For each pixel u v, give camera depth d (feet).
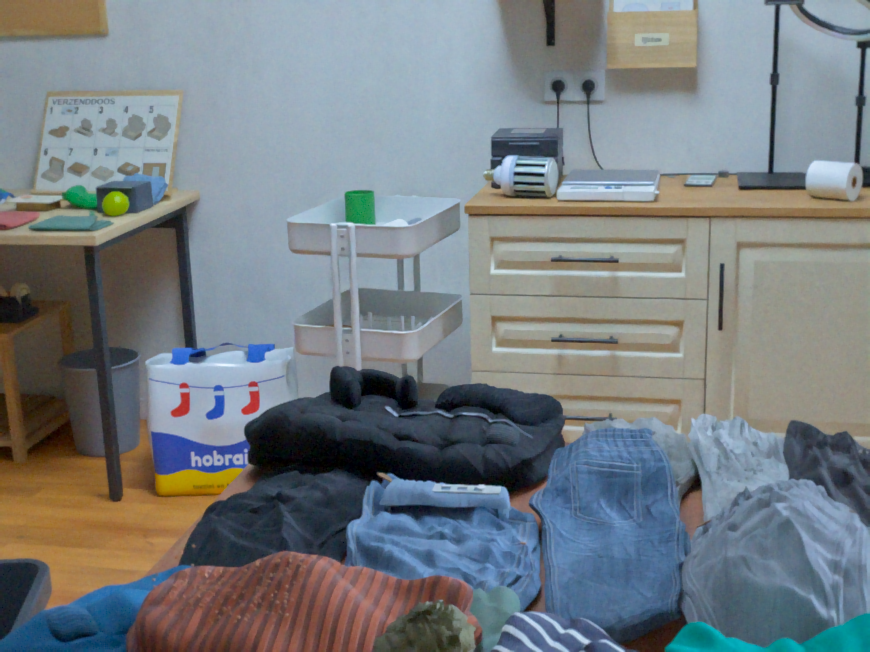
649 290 10.424
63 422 13.227
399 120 12.151
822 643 3.386
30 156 13.051
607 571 4.169
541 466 5.093
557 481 4.681
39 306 13.062
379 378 5.636
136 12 12.407
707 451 4.935
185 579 3.696
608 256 10.423
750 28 11.272
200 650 3.401
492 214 10.580
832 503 4.080
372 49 12.023
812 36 11.183
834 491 4.378
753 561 3.705
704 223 10.186
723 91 11.463
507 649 3.359
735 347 10.428
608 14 11.290
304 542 4.459
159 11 12.356
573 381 10.767
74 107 12.558
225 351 13.182
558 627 3.572
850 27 11.099
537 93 11.813
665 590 3.880
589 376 10.726
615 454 4.733
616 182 10.615
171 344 13.290
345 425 4.979
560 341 10.548
